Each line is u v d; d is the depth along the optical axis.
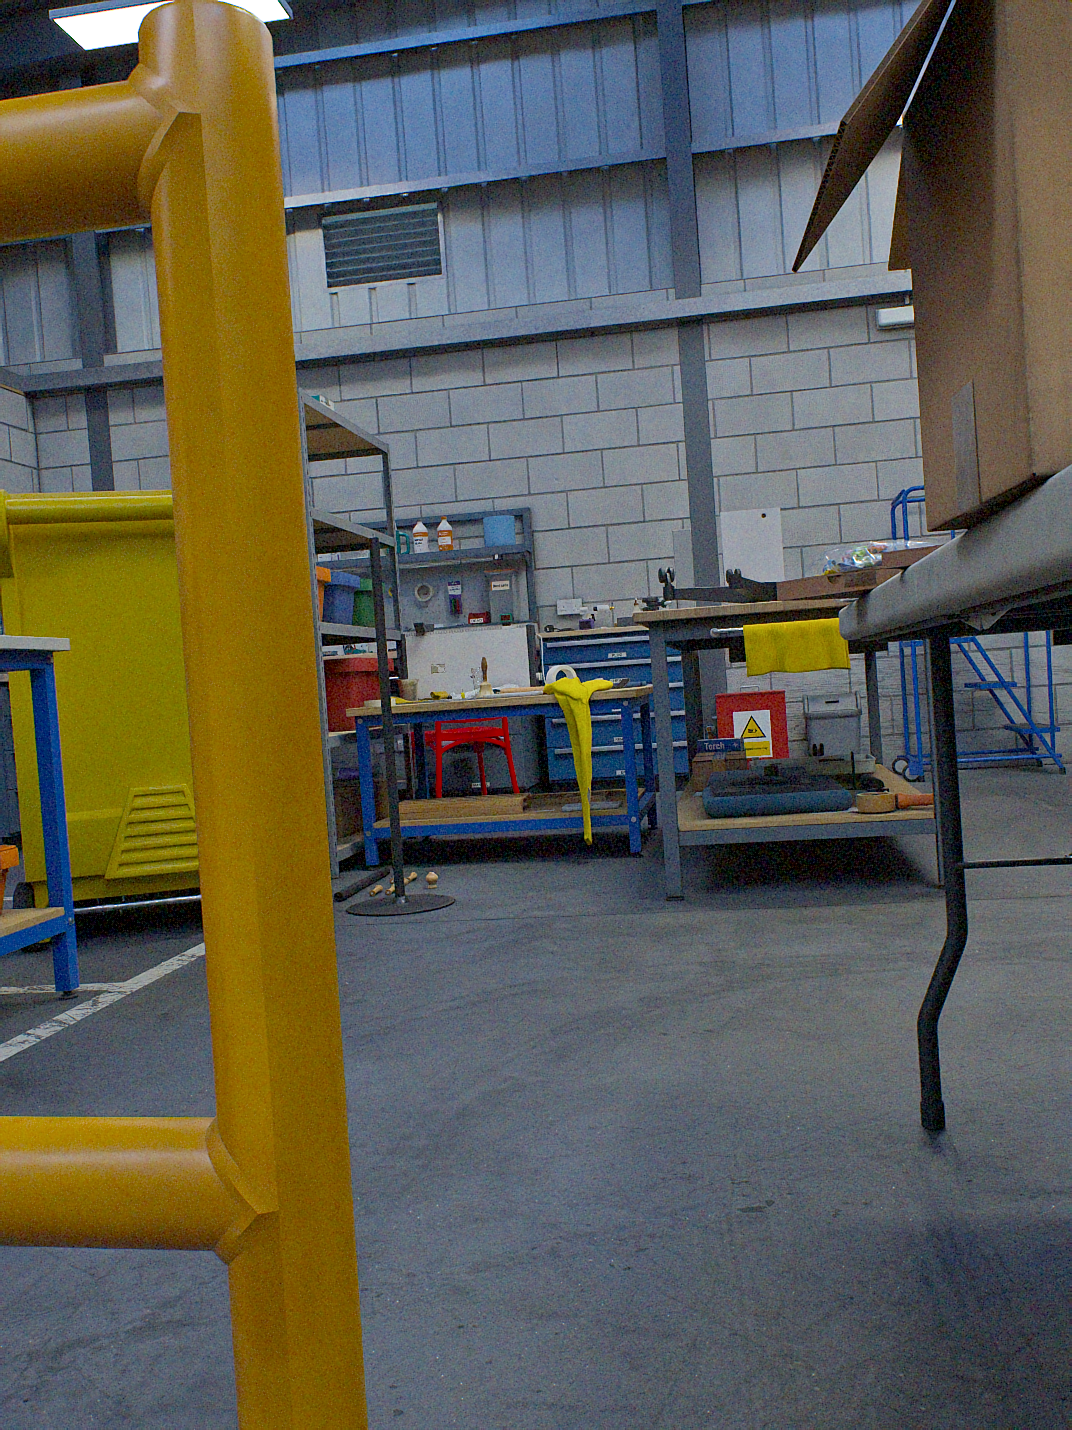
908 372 7.380
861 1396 1.170
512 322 7.627
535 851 5.126
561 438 7.707
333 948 0.802
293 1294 0.773
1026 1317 1.288
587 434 7.681
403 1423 1.178
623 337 7.628
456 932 3.533
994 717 7.375
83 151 0.765
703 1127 1.885
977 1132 1.791
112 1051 2.546
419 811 4.922
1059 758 7.328
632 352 7.626
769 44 7.643
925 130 0.747
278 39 8.112
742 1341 1.279
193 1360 1.319
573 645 7.297
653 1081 2.115
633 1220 1.580
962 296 0.688
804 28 7.595
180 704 3.765
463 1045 2.408
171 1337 1.371
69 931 3.048
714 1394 1.189
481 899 4.055
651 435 7.623
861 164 0.755
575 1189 1.689
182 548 0.772
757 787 3.981
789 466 7.503
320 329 7.920
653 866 4.498
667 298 7.583
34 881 3.655
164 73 0.752
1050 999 2.442
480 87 7.915
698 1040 2.332
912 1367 1.212
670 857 3.780
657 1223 1.567
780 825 3.737
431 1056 2.350
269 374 0.767
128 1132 0.815
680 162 7.539
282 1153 0.770
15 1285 1.525
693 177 7.732
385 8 7.981
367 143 8.030
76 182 0.775
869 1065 2.120
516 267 7.912
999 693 7.366
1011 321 0.602
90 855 3.690
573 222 7.847
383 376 7.864
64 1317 1.435
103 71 8.284
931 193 0.744
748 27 7.643
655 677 3.768
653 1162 1.764
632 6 7.578
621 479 7.660
